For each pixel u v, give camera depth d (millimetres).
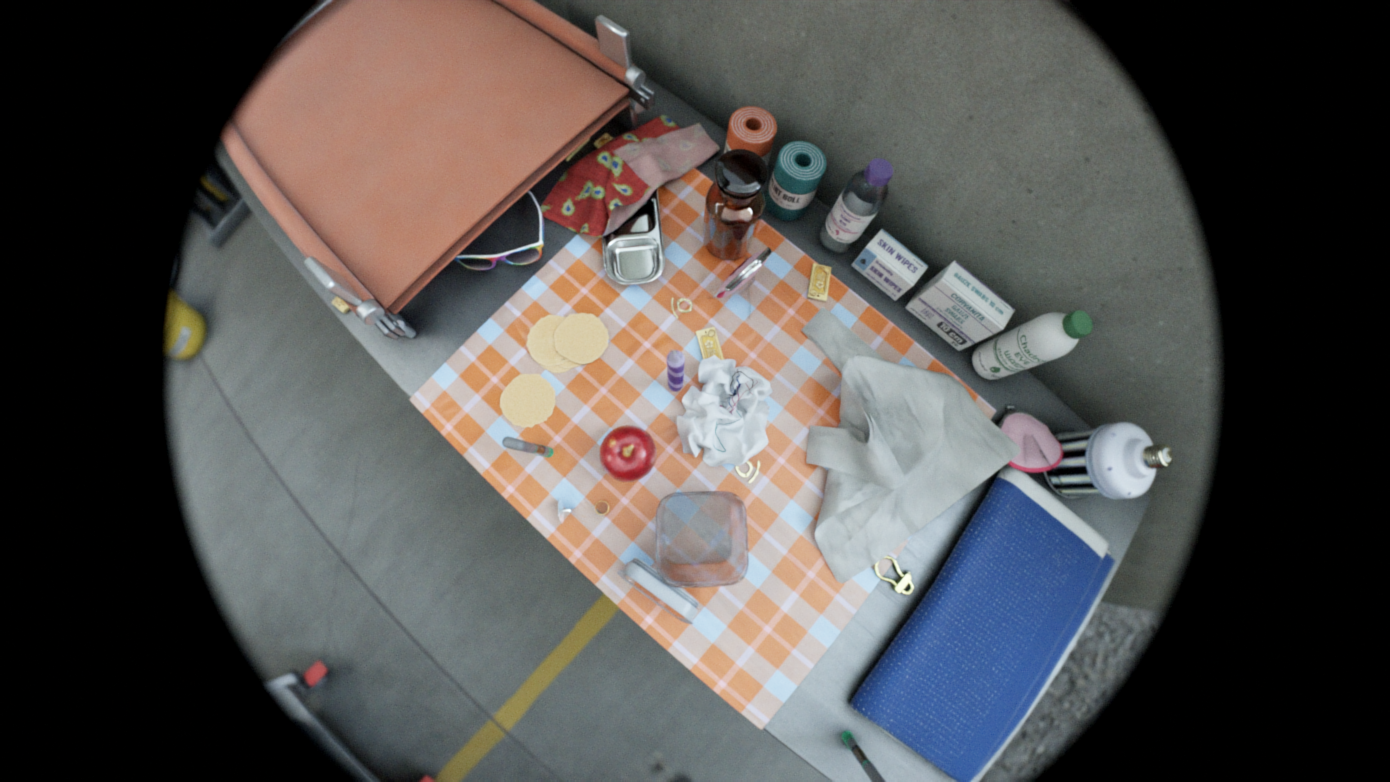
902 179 667
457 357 688
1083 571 626
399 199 621
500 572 1264
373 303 565
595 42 665
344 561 1246
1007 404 705
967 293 623
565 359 686
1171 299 479
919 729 572
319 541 1255
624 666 1220
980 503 667
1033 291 645
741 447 647
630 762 1159
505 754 1148
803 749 582
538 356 685
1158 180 396
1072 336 533
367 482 1302
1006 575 625
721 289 655
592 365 693
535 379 682
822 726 590
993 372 680
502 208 648
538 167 644
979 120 511
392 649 1198
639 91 679
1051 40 380
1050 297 629
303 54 689
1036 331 572
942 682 589
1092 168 451
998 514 632
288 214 584
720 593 626
